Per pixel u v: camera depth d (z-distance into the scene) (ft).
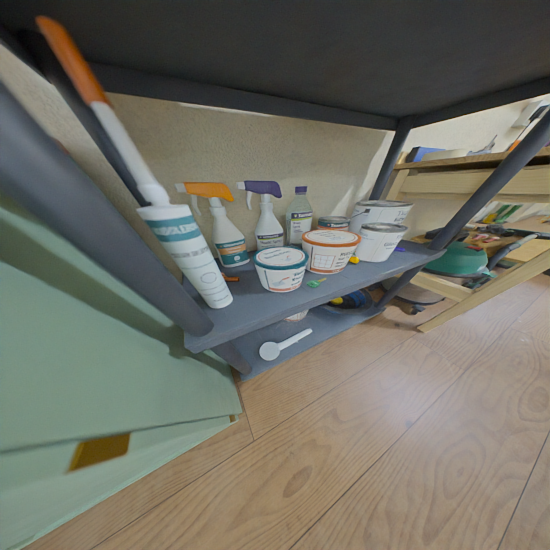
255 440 1.407
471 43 0.621
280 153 1.237
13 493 0.243
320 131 1.252
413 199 2.501
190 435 0.680
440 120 1.228
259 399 1.676
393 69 0.748
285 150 1.238
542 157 1.147
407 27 0.545
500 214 7.712
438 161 1.436
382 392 1.691
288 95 0.930
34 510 0.470
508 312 2.613
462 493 1.133
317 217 1.878
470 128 1.954
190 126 0.933
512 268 2.309
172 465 1.298
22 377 0.289
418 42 0.606
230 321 0.811
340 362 1.989
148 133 0.883
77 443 0.323
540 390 1.655
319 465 1.269
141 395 0.519
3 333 0.292
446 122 1.729
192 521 1.076
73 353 0.386
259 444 1.385
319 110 1.072
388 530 1.023
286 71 0.732
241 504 1.127
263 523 1.060
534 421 1.449
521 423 1.440
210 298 0.818
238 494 1.164
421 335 2.289
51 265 0.435
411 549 0.968
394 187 1.887
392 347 2.142
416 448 1.330
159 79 0.725
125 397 0.462
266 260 0.881
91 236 0.307
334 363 1.981
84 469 0.323
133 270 0.388
